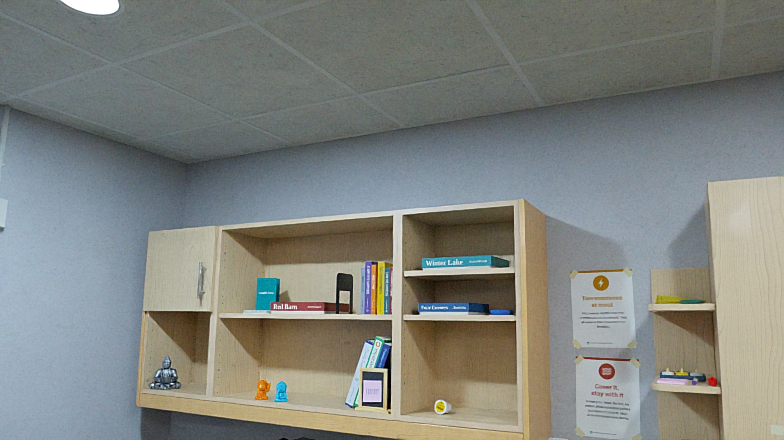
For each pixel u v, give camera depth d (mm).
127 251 2765
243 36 1719
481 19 1604
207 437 2793
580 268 2094
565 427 2034
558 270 2130
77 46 1776
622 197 2062
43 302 2376
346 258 2560
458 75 1977
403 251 2101
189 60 1880
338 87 2097
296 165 2785
